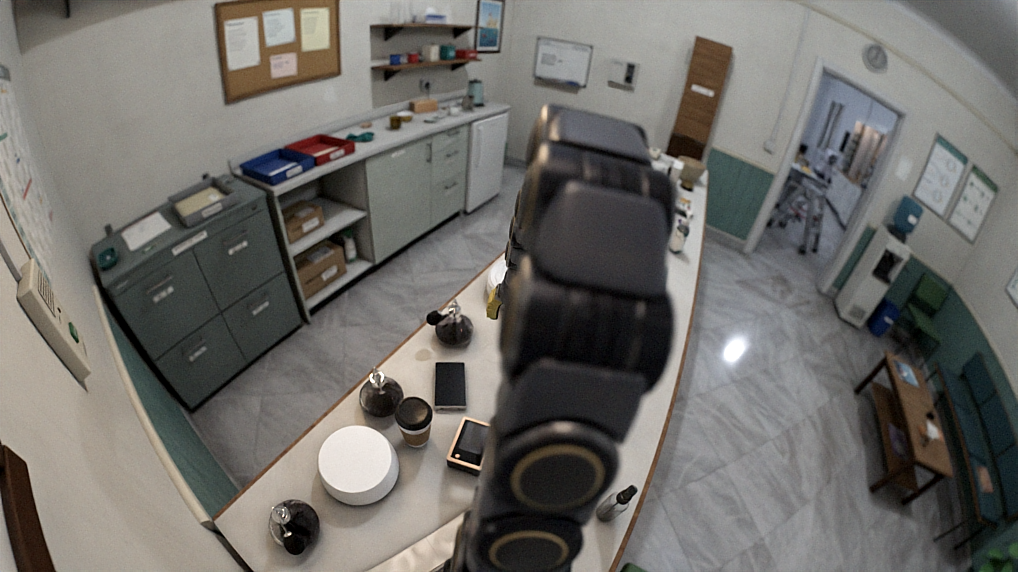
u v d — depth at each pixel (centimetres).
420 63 230.3
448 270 259.3
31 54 49.4
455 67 284.1
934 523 86.0
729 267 296.6
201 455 100.4
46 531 9.7
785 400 182.6
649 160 15.2
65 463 18.1
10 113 32.2
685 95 269.1
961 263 152.2
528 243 15.5
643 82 294.4
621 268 12.9
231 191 140.0
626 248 13.1
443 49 251.8
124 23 80.8
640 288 12.8
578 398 13.1
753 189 284.9
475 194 313.0
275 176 151.0
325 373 184.5
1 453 8.3
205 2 108.0
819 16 161.3
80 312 55.5
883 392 161.9
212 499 65.8
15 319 20.6
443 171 264.2
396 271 254.5
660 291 12.9
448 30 259.3
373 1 188.7
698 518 132.0
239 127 161.8
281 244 175.2
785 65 207.1
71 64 69.0
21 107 44.3
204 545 38.7
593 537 53.9
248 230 145.2
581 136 15.5
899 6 100.2
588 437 13.1
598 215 13.3
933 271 181.0
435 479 61.5
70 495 15.7
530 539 14.8
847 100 543.0
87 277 86.6
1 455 8.2
